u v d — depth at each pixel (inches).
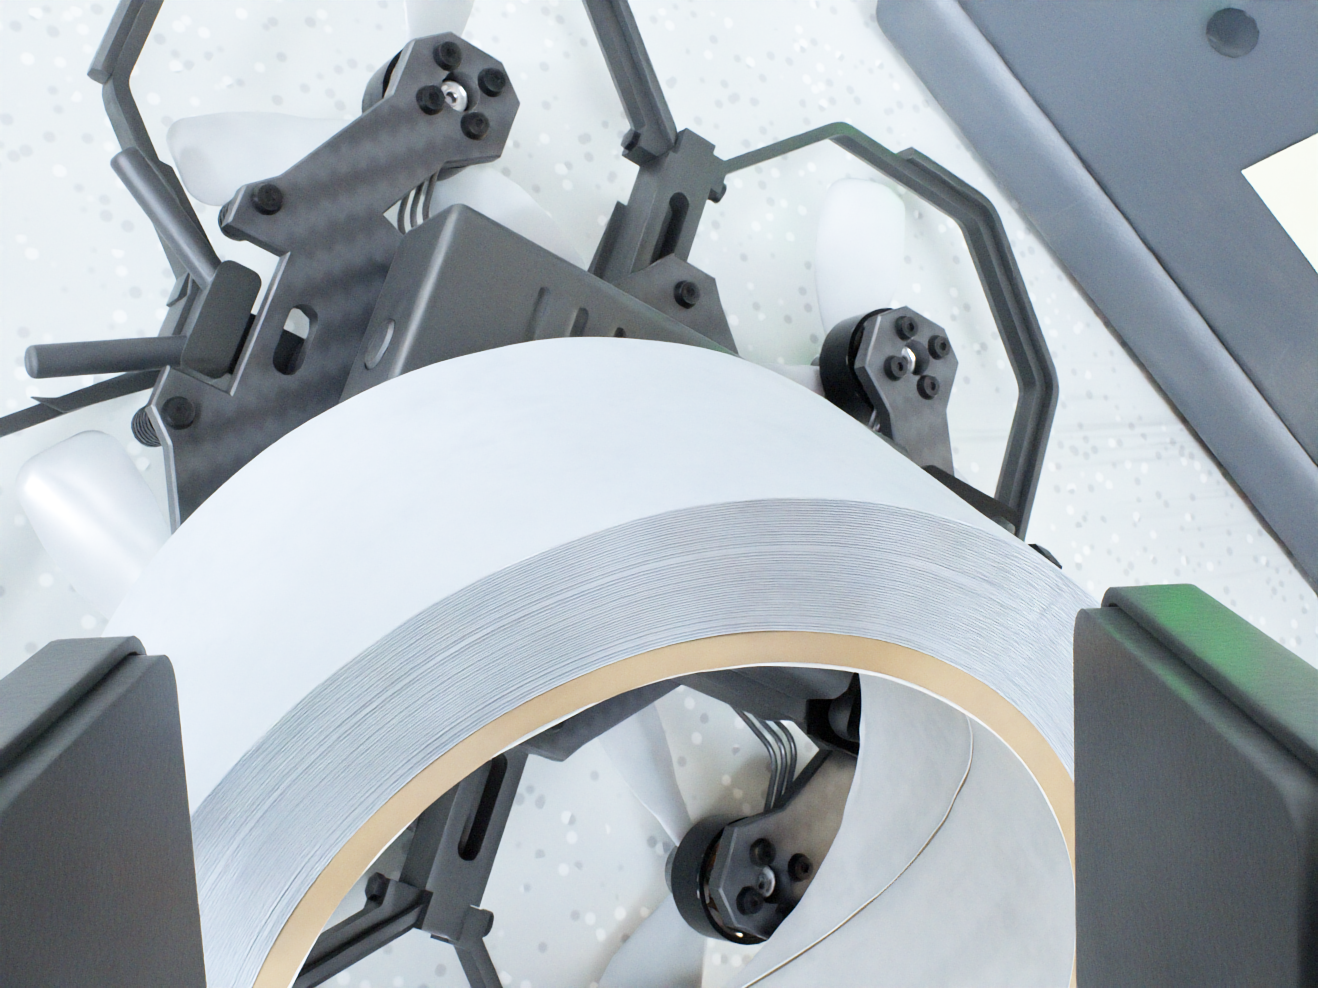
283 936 5.25
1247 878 3.12
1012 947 6.92
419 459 5.85
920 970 7.46
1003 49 10.91
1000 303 10.60
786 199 10.95
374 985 8.37
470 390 6.28
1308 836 2.87
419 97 7.95
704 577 5.30
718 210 10.65
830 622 5.54
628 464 5.50
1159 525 11.91
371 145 7.83
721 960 9.36
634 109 9.32
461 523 5.35
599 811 9.22
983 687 5.86
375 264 7.77
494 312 7.19
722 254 10.58
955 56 11.16
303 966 7.75
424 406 6.24
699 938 8.89
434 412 6.17
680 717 9.60
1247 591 12.19
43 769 3.38
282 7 9.46
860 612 5.56
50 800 3.41
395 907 8.02
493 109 8.18
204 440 7.26
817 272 10.09
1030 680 5.93
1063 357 11.85
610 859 9.18
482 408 6.11
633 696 8.21
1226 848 3.23
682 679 8.18
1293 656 3.53
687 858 8.66
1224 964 3.27
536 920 8.88
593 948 9.00
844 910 8.02
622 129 10.43
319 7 9.58
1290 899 2.91
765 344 10.56
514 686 5.20
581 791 9.19
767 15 11.26
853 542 5.45
